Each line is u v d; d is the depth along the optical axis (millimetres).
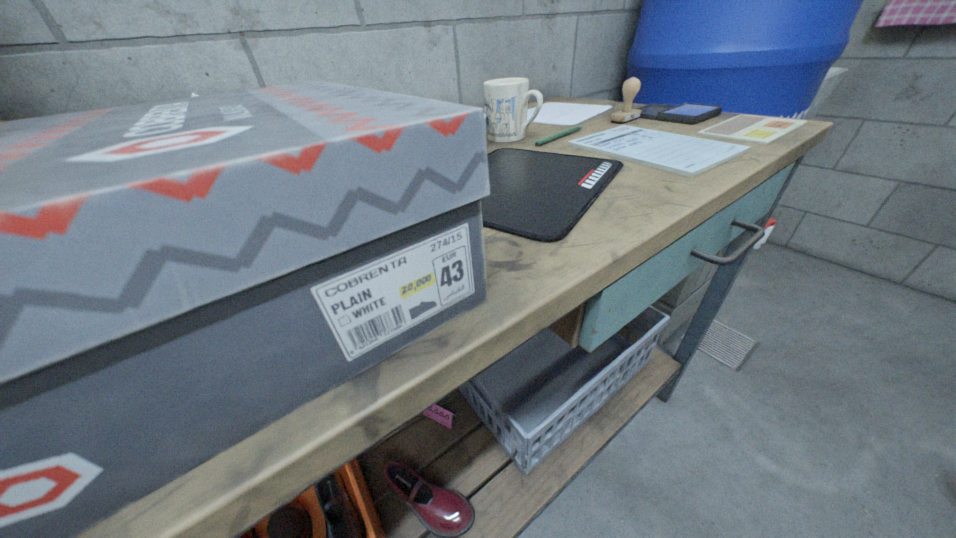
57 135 179
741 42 687
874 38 1187
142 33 444
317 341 162
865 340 1168
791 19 649
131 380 121
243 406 154
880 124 1255
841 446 895
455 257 194
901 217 1306
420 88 701
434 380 194
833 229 1483
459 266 200
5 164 128
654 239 298
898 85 1186
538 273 258
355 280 159
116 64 443
